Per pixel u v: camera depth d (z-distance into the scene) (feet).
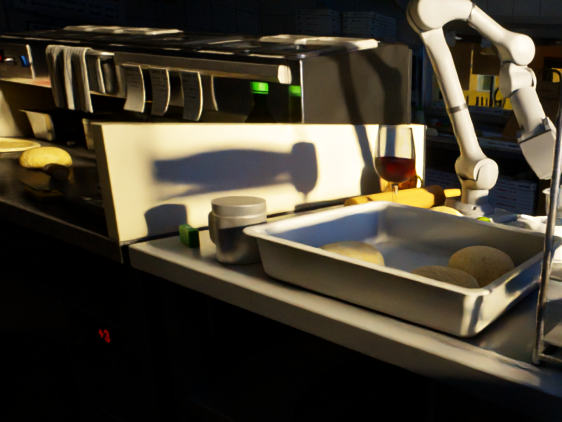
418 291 1.879
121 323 2.947
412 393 3.014
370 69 3.943
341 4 12.224
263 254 2.213
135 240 2.620
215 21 12.412
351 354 3.384
